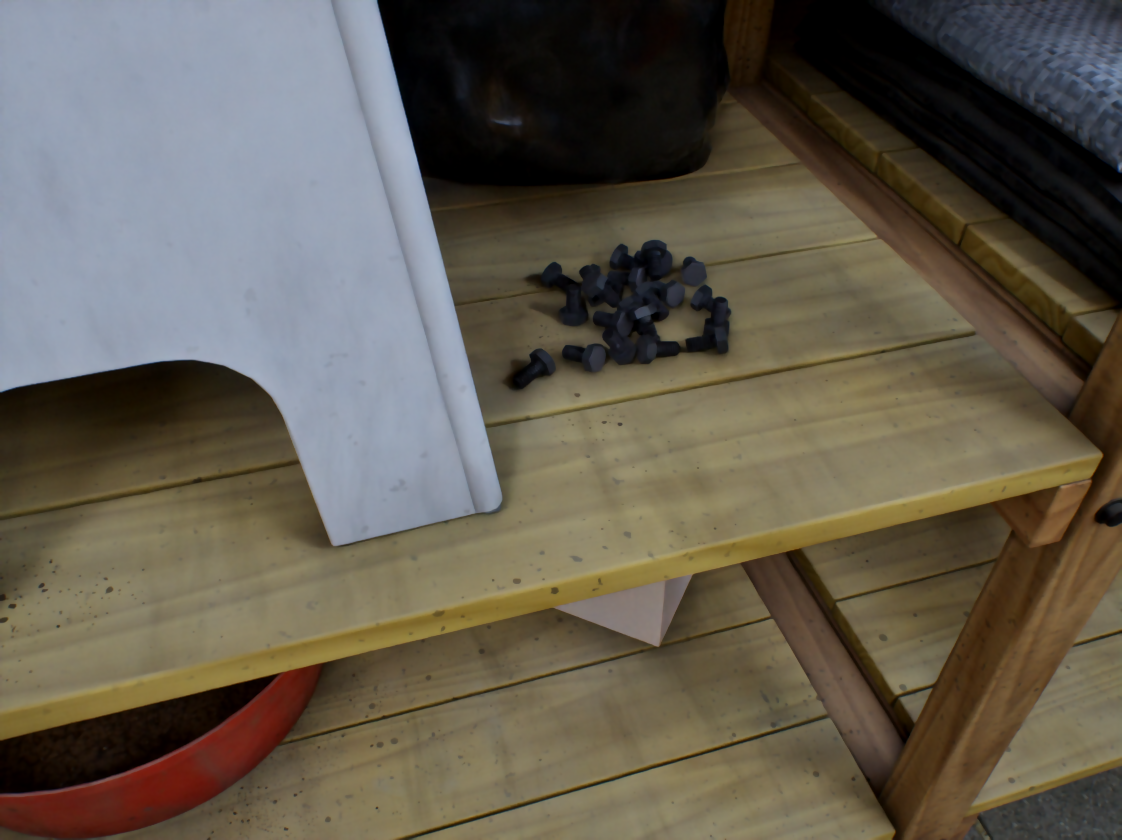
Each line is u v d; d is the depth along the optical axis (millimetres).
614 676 793
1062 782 747
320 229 323
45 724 351
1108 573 528
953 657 607
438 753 738
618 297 510
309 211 319
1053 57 572
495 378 482
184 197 303
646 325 498
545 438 451
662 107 589
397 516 396
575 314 514
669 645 817
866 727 786
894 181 668
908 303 541
